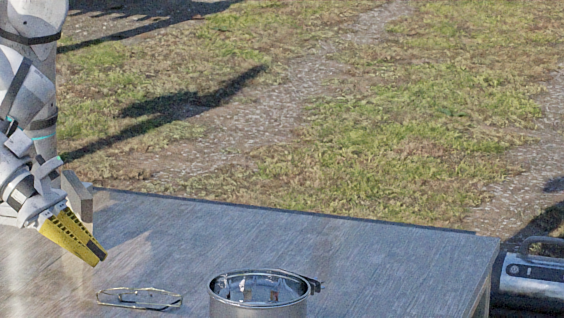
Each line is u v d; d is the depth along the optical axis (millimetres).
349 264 2683
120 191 3053
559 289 4468
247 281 2460
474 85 7692
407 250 2760
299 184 6051
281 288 2456
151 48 8325
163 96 7348
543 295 4480
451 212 5761
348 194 5917
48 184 2480
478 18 9417
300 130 6802
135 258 2681
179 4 9597
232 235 2812
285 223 2885
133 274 2606
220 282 2431
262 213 2938
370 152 6528
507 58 8337
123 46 8400
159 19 9130
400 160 6391
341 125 6921
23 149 2469
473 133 6878
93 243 2479
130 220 2876
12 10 2791
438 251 2758
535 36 8809
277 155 6439
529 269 4512
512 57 8352
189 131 6773
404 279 2619
